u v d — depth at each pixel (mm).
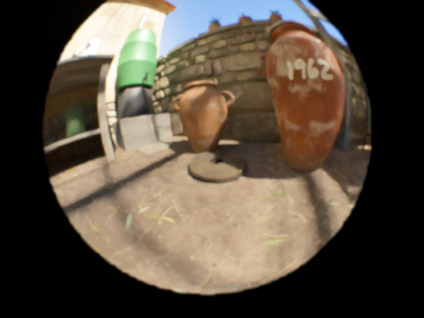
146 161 482
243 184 296
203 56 728
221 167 372
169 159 522
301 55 140
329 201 74
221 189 288
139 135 714
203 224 165
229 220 171
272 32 233
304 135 224
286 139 313
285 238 72
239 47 579
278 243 69
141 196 237
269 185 262
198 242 116
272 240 82
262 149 553
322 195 114
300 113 218
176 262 58
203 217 186
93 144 616
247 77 607
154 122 842
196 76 799
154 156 560
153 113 946
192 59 781
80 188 126
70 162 239
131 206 184
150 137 823
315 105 165
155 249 79
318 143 187
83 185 155
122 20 400
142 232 113
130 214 153
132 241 75
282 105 284
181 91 936
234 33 541
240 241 108
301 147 245
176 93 973
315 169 221
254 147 599
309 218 82
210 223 167
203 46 714
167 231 136
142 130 738
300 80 179
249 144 662
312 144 205
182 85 897
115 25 368
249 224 148
